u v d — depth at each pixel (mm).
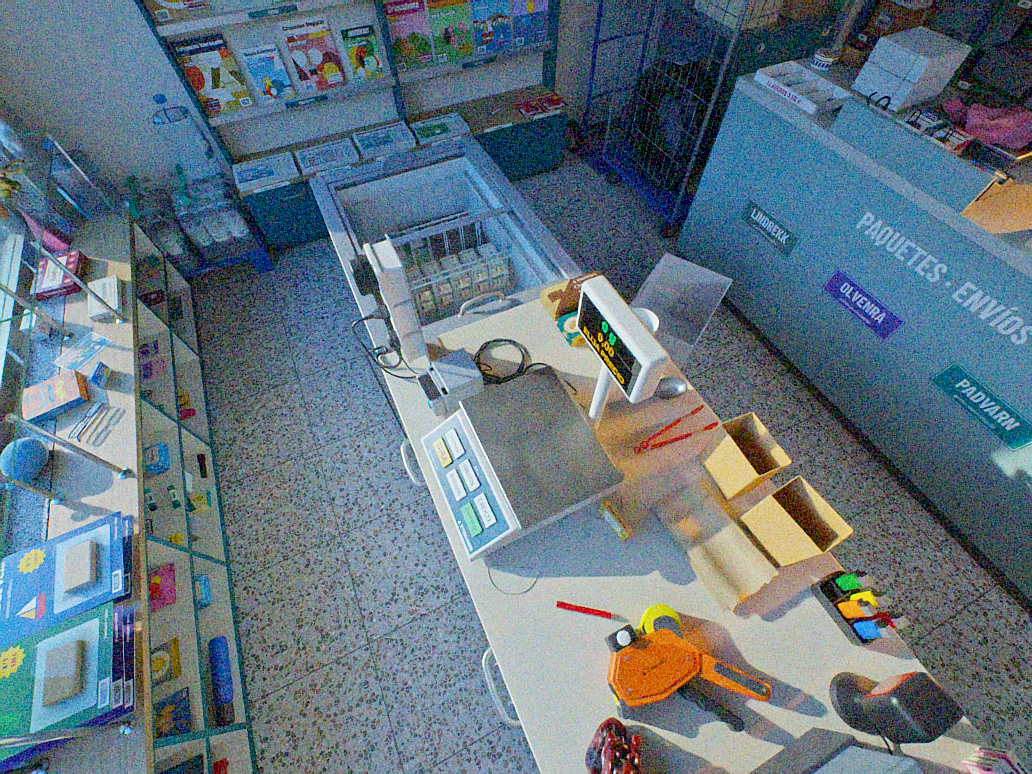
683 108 2101
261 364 2120
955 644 1488
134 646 1047
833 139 1498
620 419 928
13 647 989
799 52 2903
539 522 759
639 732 653
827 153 1536
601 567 774
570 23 2531
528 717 663
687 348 1850
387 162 1500
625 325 593
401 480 1808
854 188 1500
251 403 2006
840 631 719
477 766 1330
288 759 1342
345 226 1333
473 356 1017
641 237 2581
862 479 1795
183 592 1318
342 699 1420
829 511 696
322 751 1352
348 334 2214
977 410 1417
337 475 1821
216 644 1381
